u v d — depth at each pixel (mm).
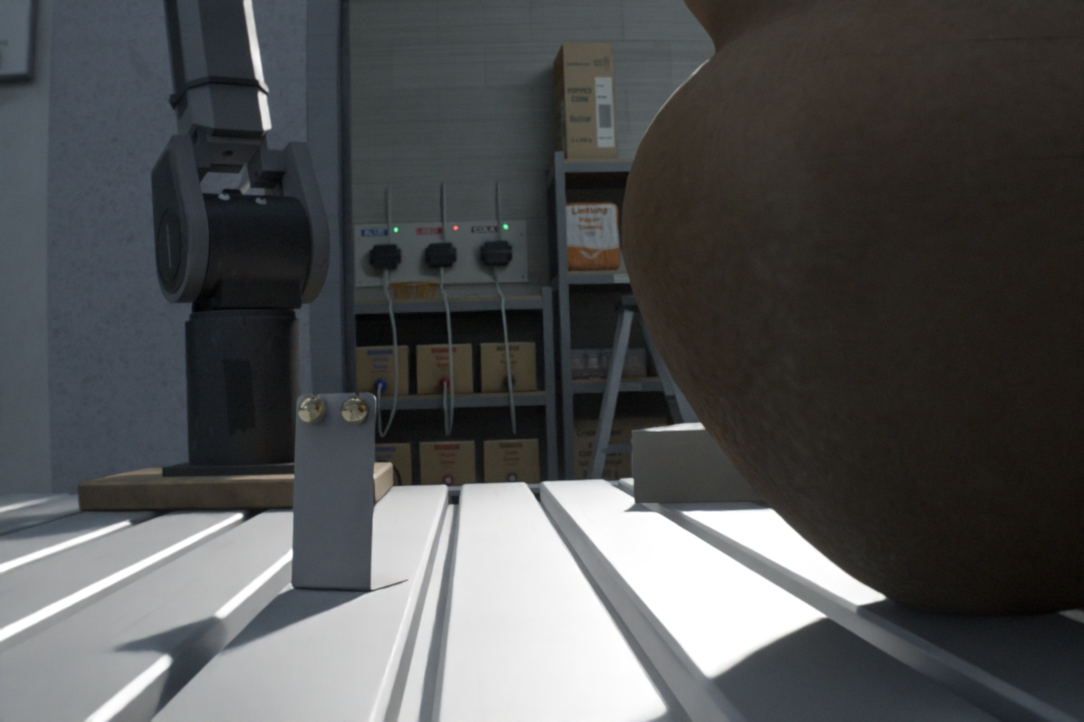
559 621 310
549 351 5301
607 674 247
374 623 314
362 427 375
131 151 1726
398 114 5758
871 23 245
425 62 5772
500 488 785
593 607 329
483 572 404
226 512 654
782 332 254
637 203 288
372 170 5744
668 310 283
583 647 276
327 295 1735
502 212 5773
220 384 711
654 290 286
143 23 1732
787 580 379
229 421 710
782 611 309
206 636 311
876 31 242
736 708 215
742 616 305
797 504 284
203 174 746
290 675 253
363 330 5722
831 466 264
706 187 261
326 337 1733
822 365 250
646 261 285
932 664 252
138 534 543
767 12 279
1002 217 223
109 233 1722
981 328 231
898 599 293
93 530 562
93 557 458
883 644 286
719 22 304
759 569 418
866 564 282
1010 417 237
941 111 227
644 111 5824
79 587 379
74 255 1718
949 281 230
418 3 5778
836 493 269
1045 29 228
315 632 302
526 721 212
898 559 272
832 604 330
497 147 5780
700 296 268
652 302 291
